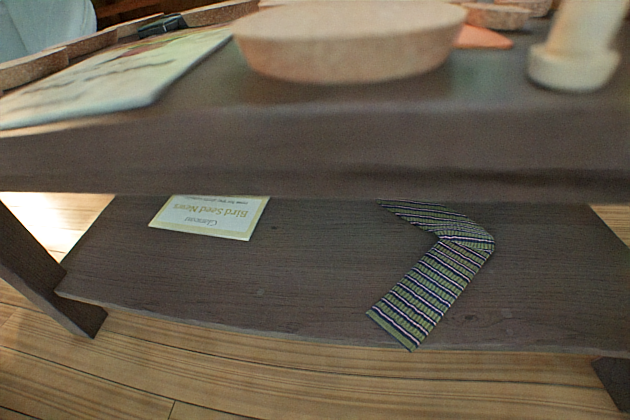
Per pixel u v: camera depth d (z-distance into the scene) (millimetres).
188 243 471
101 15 2404
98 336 500
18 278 366
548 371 364
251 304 373
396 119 107
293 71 128
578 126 92
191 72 177
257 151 127
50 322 530
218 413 388
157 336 494
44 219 819
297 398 396
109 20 2815
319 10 158
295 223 478
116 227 524
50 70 311
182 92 146
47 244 723
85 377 440
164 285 410
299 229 466
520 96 101
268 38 118
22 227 372
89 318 488
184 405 399
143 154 139
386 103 105
